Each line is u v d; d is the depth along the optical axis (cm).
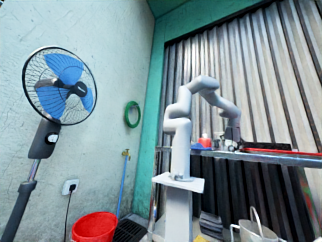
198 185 48.7
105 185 114.1
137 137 162.5
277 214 92.8
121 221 123.2
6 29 66.3
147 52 200.6
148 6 213.2
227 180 109.6
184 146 57.1
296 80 108.0
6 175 63.3
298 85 105.9
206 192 118.1
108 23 129.2
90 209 100.5
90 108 79.1
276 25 129.7
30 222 70.1
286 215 89.2
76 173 92.2
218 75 143.6
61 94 59.9
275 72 116.4
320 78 100.4
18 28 70.2
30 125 71.6
